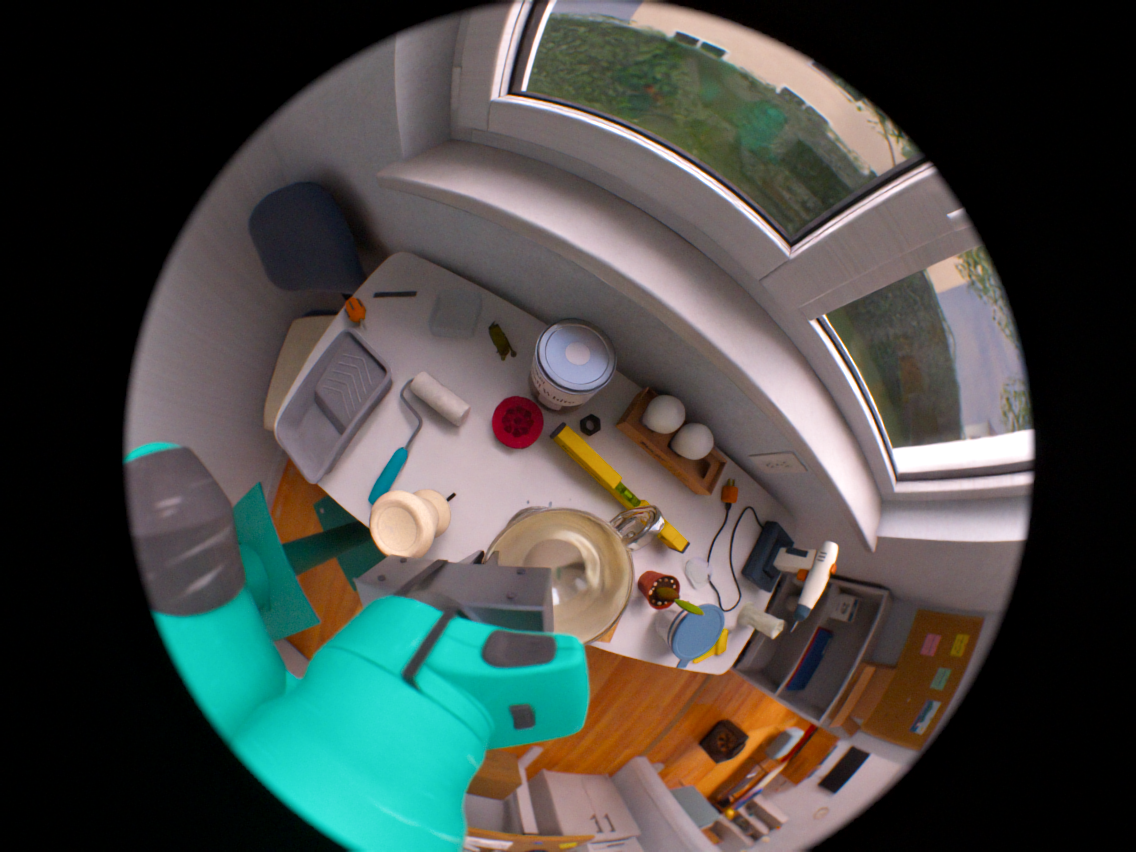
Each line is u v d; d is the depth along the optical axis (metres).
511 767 0.875
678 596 0.393
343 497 0.353
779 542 0.509
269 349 0.531
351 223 0.367
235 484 0.533
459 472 0.409
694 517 0.505
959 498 0.175
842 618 0.733
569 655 0.095
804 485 0.472
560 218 0.245
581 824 0.561
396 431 0.387
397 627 0.085
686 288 0.277
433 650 0.081
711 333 0.279
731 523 0.529
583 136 0.179
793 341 0.322
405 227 0.354
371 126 0.111
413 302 0.402
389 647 0.073
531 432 0.420
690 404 0.490
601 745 1.141
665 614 0.453
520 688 0.084
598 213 0.258
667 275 0.272
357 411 0.347
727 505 0.510
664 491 0.492
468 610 0.133
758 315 0.309
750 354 0.294
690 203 0.217
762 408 0.319
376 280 0.383
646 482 0.484
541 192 0.243
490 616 0.136
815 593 0.358
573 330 0.345
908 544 0.316
